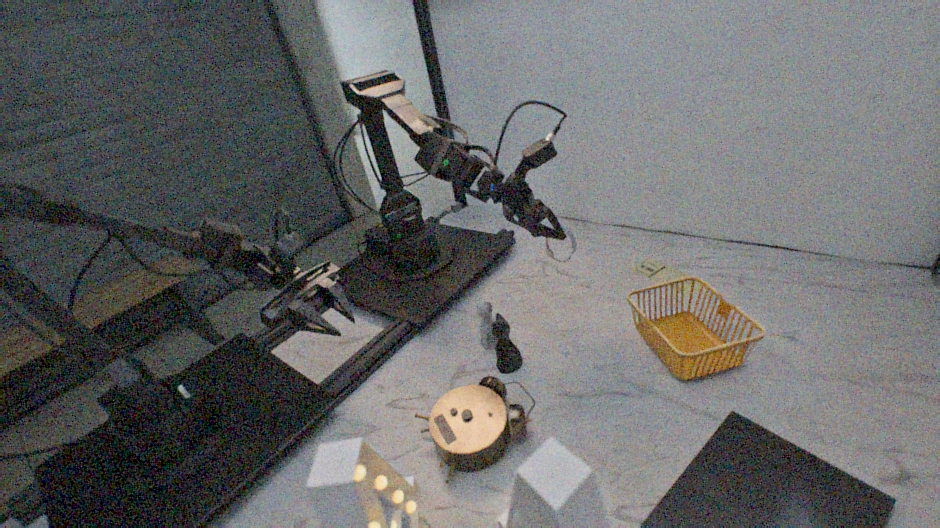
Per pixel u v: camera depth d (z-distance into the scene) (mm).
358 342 872
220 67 2448
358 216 3424
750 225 888
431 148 657
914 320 649
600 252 988
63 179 1988
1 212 437
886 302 690
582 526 326
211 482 589
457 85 1159
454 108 1208
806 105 727
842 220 778
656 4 779
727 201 886
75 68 1950
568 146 1055
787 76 721
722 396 600
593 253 991
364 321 933
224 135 2531
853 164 726
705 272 849
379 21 4998
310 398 694
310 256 2930
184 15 2255
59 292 2052
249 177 2699
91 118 2028
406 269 980
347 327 926
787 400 575
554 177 1131
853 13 634
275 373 767
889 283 725
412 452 620
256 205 2772
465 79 1135
